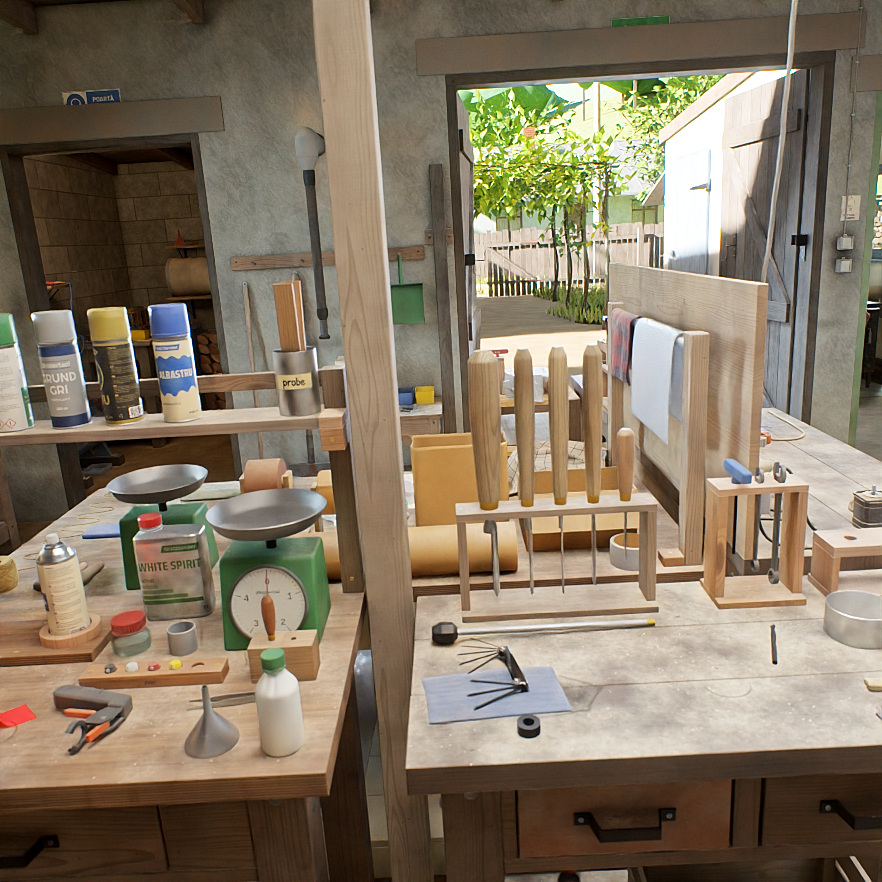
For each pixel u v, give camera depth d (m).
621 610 1.306
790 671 1.116
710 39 3.879
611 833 0.993
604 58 3.901
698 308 1.653
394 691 1.429
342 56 1.149
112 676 1.168
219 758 0.999
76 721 1.026
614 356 2.039
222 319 4.246
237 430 1.293
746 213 4.805
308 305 4.226
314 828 1.064
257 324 4.253
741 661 1.149
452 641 1.234
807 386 4.349
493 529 1.307
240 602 1.257
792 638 1.203
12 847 1.039
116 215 6.822
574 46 3.886
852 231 4.129
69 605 1.273
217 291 4.205
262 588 1.256
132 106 3.955
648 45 3.885
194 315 7.107
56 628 1.277
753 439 1.408
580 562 1.595
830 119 3.983
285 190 4.069
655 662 1.160
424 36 3.878
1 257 4.156
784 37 3.877
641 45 3.885
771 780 1.014
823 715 1.013
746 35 3.874
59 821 1.029
